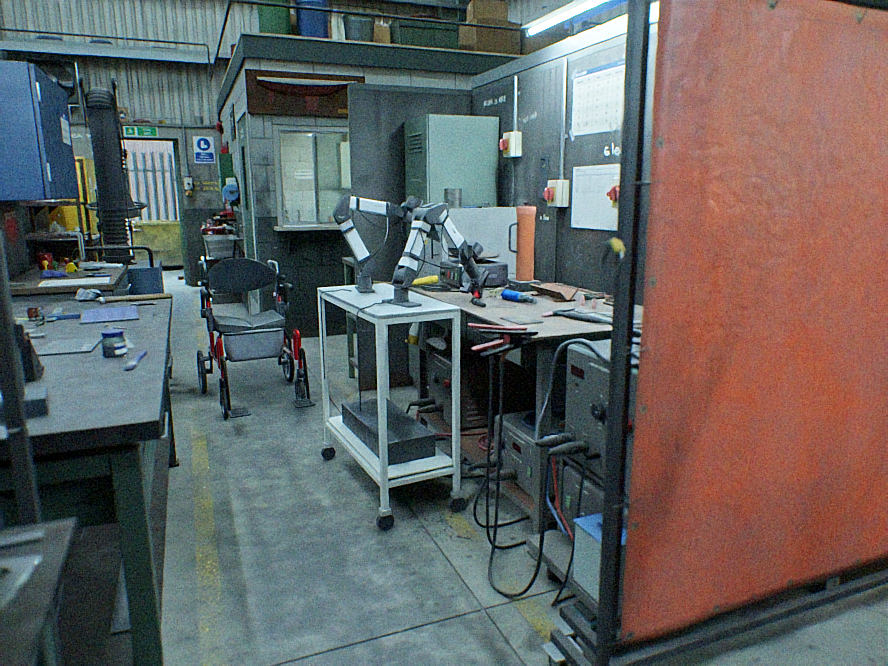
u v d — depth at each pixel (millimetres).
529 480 2465
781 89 1440
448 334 3605
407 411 3354
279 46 5457
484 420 3219
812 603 1830
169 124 8881
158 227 11201
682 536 1609
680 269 1429
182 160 9040
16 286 3037
